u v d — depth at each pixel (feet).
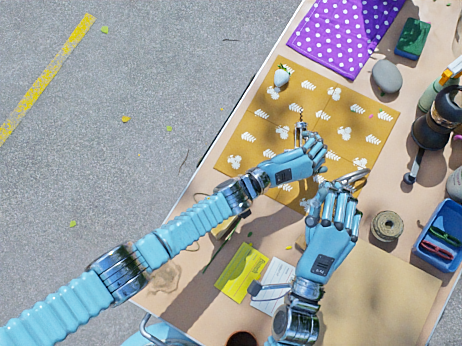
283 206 4.110
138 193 6.512
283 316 2.931
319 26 4.482
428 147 4.067
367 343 3.802
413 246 3.953
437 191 4.126
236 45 7.001
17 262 6.322
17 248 6.363
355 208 2.982
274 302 3.918
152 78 6.895
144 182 6.547
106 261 2.809
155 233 3.150
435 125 3.868
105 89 6.862
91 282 2.752
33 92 6.853
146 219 6.430
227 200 3.430
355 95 4.332
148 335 4.003
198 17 7.107
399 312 3.853
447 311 6.125
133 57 6.971
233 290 3.944
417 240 3.949
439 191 4.126
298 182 4.153
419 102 4.232
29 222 6.439
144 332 4.010
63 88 6.869
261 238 4.049
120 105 6.805
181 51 6.987
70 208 6.476
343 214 2.871
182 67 6.930
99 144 6.676
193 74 6.904
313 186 4.143
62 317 2.608
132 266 2.857
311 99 4.328
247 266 3.986
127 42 7.025
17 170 6.602
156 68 6.929
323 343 3.804
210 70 6.916
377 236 3.938
